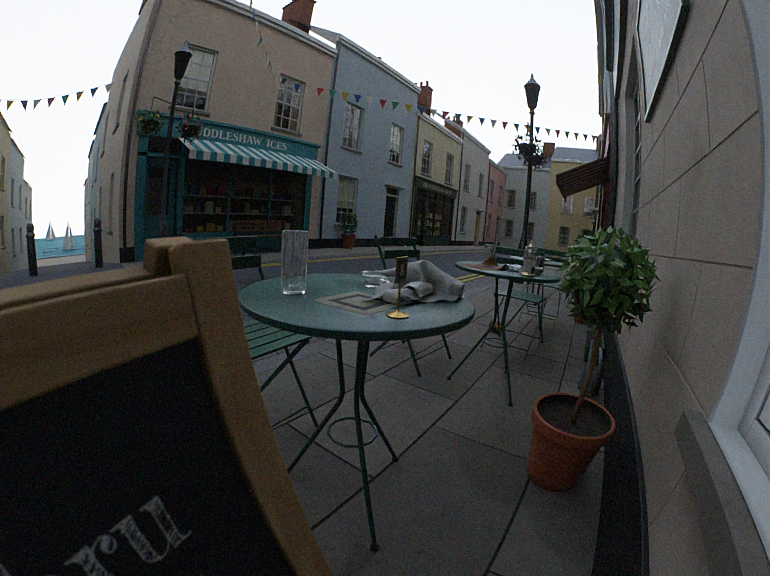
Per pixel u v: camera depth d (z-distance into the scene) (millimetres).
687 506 339
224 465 179
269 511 198
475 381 1907
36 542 57
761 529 149
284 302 665
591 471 1057
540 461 991
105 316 116
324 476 1037
